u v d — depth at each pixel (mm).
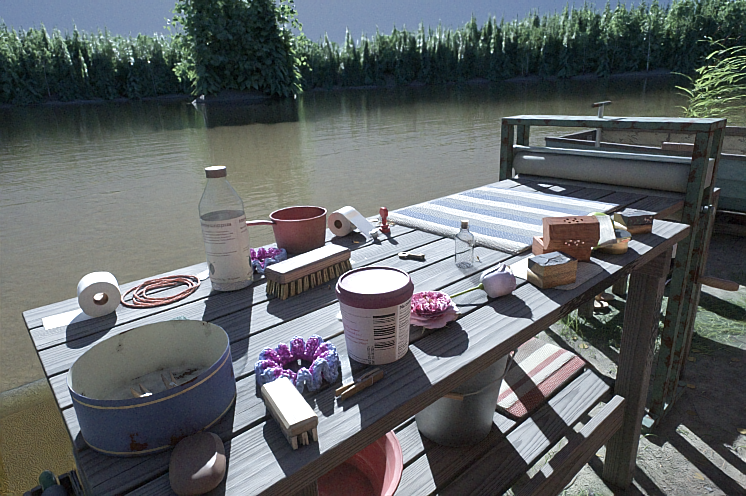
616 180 1647
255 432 562
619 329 2357
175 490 467
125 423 516
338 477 1121
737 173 3094
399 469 984
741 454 1562
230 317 851
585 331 2344
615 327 2368
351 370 675
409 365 680
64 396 648
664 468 1517
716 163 1489
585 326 2390
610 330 2350
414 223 1345
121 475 508
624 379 1357
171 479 477
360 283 685
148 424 522
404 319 677
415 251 1135
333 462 537
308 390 635
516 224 1273
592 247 1053
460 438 1186
